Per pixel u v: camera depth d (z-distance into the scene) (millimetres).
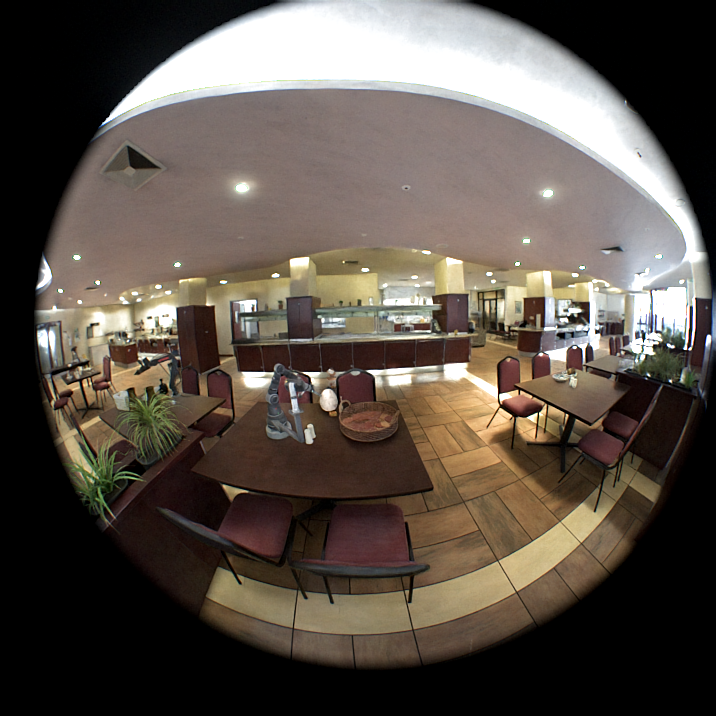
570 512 558
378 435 1052
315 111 577
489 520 849
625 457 604
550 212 1332
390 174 1222
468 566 525
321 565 239
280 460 829
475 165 996
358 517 721
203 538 245
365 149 936
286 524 633
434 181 1281
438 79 438
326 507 1099
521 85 283
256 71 265
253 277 5541
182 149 462
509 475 1240
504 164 899
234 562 433
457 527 868
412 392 3455
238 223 1680
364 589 455
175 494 411
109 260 986
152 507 231
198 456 697
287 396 1804
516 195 1245
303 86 407
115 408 666
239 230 1854
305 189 1341
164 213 953
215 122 416
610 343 2375
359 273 6427
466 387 3462
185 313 3817
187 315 3831
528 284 5452
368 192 1483
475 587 350
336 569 227
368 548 532
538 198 1176
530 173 894
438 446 1893
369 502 1208
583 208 1007
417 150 933
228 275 4721
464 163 1000
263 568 477
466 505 1055
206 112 320
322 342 3997
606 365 1517
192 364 3962
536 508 777
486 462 1498
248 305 8673
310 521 975
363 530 638
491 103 466
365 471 799
